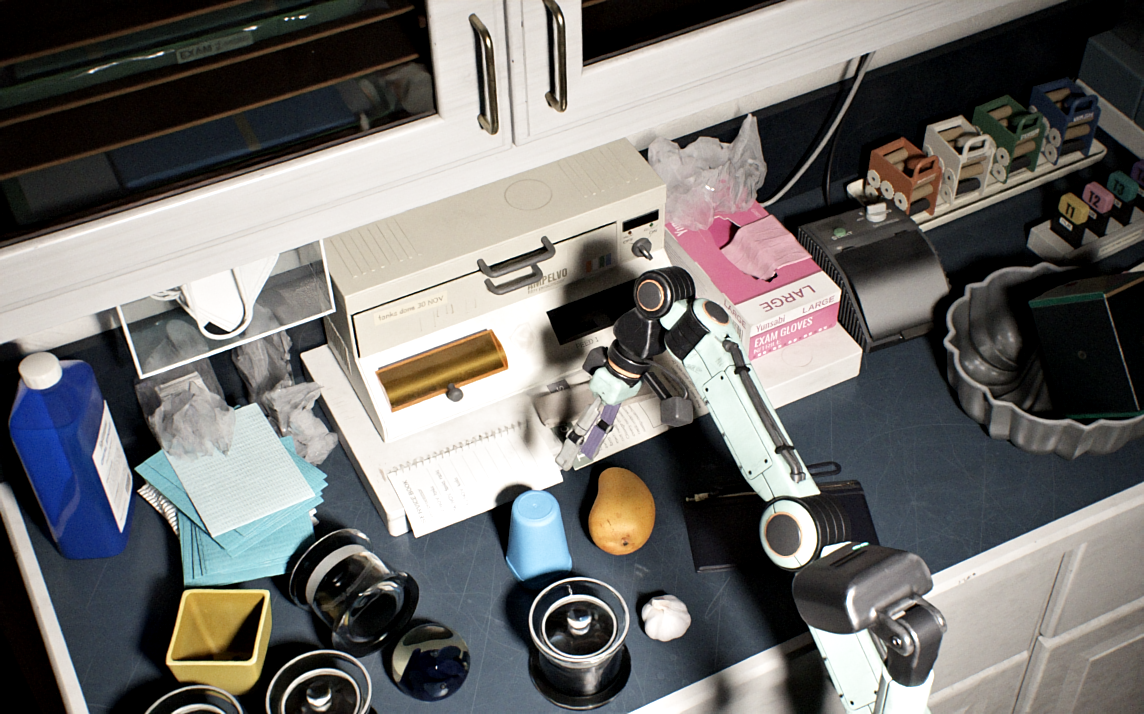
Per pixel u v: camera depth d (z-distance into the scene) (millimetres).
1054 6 2167
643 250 1862
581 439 1600
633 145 1971
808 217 2122
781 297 1872
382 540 1764
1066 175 2167
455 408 1812
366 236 1780
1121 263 2046
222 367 1871
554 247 1781
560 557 1701
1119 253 2059
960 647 1876
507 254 1785
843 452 1839
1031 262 2052
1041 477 1808
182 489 1711
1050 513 1773
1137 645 2123
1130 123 2163
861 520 1763
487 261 1778
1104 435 1761
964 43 2117
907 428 1862
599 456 1797
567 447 1611
